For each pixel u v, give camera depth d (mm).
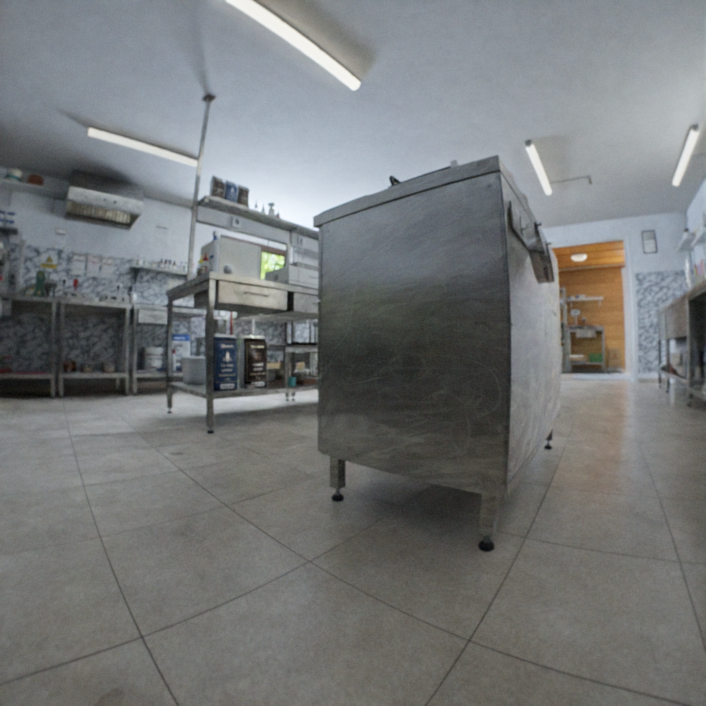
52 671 301
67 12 1252
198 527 860
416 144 3129
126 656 380
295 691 381
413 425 895
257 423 2334
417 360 895
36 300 2470
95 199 2913
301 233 3096
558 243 4947
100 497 928
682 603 401
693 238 3042
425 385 876
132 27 1519
